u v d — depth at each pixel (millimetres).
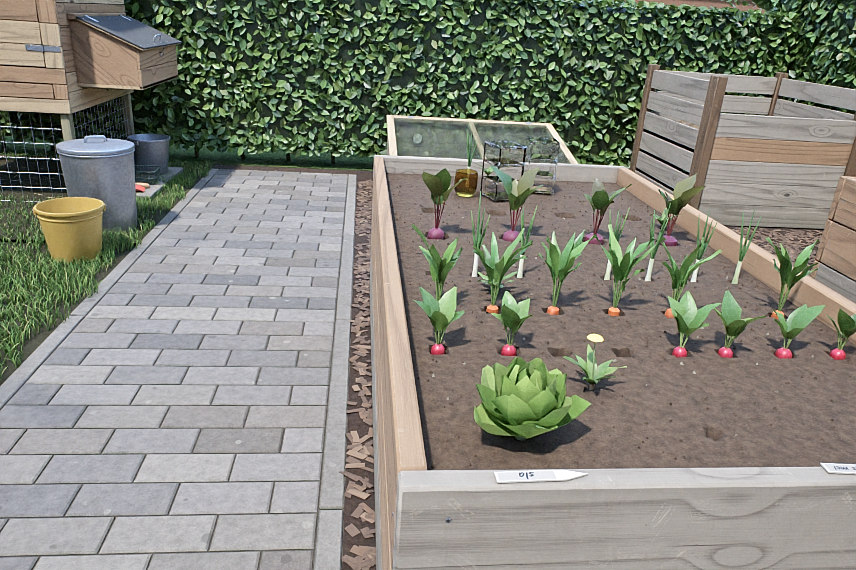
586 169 2555
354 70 4451
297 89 4459
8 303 2305
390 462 927
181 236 3140
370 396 1949
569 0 4384
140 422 1748
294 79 4409
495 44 4475
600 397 1075
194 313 2377
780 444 980
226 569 1314
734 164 3815
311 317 2411
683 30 4561
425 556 786
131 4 4166
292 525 1438
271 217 3515
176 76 4043
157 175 3894
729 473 810
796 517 821
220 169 4447
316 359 2125
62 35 3199
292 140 4559
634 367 1179
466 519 770
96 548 1343
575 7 4441
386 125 4588
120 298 2454
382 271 1380
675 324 1366
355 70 4452
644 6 4511
